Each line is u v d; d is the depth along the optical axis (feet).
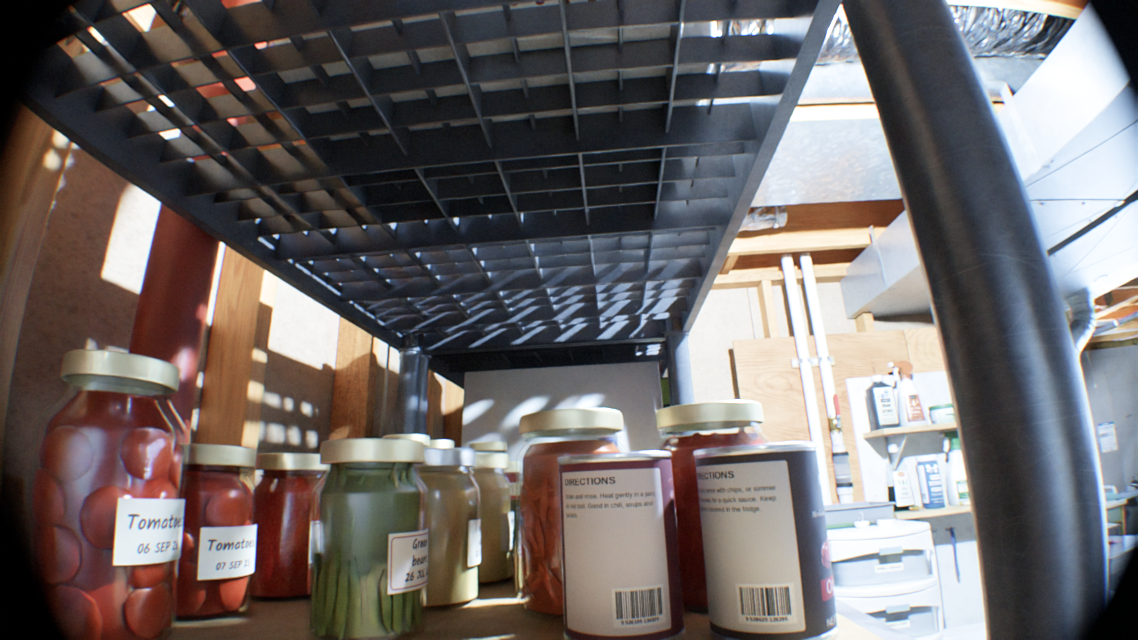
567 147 1.585
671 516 1.050
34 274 1.654
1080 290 6.679
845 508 5.339
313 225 2.023
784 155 4.731
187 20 1.146
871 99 4.056
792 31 1.176
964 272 0.538
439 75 1.360
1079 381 0.472
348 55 1.231
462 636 1.066
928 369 6.693
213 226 1.806
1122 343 14.943
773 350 6.948
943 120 0.575
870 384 6.667
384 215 2.050
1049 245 4.982
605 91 1.469
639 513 1.002
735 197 1.848
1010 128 3.836
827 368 6.646
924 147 0.589
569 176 1.874
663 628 0.953
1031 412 0.469
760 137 1.507
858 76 3.857
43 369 1.677
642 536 0.990
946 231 0.560
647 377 3.658
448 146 1.622
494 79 1.340
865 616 1.056
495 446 3.128
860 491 6.326
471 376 3.771
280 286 3.316
